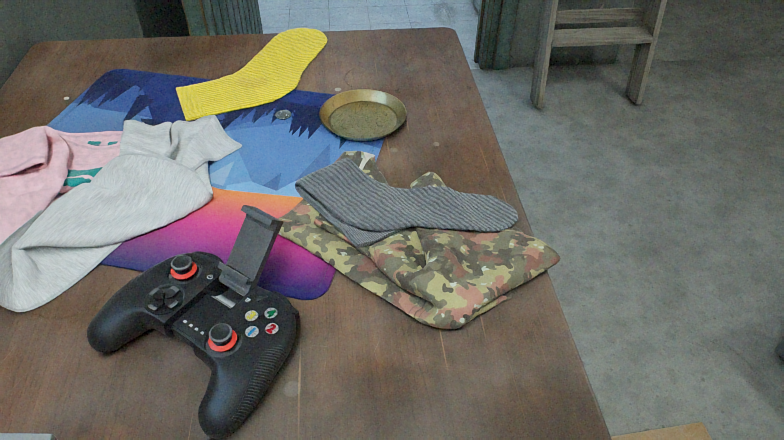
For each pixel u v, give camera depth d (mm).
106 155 660
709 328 1579
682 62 2622
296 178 649
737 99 2403
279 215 605
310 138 703
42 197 572
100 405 454
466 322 495
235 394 425
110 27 1185
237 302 478
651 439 1347
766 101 2394
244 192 631
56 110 747
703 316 1607
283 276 546
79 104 753
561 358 487
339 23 2880
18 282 527
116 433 438
